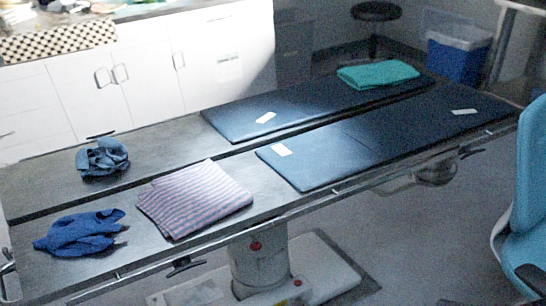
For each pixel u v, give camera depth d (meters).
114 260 1.033
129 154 1.384
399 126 1.417
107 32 2.251
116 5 2.396
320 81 1.697
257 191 1.215
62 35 2.164
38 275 1.006
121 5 2.384
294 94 1.620
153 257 1.052
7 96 2.245
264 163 1.319
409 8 3.618
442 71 3.211
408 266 1.982
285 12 3.339
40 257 1.050
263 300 1.676
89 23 2.206
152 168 1.320
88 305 1.879
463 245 2.069
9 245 2.182
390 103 1.613
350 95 1.597
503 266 1.336
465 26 3.171
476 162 2.579
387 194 1.892
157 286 1.946
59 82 2.325
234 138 1.398
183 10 2.393
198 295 1.811
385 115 1.475
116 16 2.277
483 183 2.424
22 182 1.289
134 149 1.406
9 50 2.090
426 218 2.222
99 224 1.052
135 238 1.088
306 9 3.501
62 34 2.163
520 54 2.979
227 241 1.091
